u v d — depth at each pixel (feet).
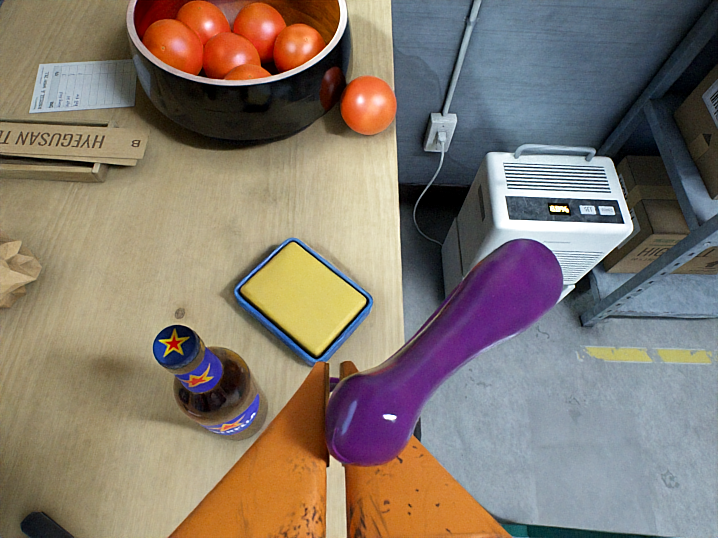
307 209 1.961
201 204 1.943
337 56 1.901
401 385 0.415
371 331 1.724
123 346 1.647
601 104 4.242
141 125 2.123
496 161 3.689
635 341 4.881
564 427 4.431
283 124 1.917
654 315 4.636
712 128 3.487
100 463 1.471
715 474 4.312
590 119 4.405
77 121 2.020
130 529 1.394
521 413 4.469
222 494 0.385
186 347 0.902
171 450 1.499
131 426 1.526
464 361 0.493
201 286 1.770
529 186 3.588
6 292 1.589
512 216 3.446
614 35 3.627
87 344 1.644
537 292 0.557
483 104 4.250
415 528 0.361
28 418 1.521
